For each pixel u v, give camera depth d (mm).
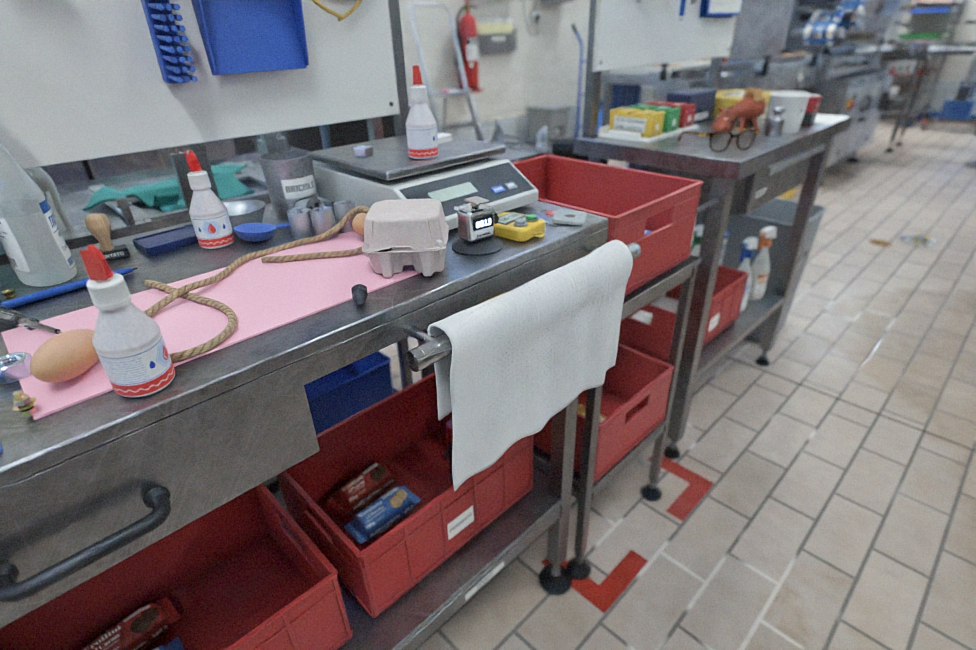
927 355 2093
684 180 1069
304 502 959
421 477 1164
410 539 887
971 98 5929
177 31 750
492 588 1270
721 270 1731
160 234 787
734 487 1527
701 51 1652
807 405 1841
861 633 1158
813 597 1232
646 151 1288
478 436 644
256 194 1086
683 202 1024
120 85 726
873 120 4591
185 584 951
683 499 1492
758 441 1690
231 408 491
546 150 1995
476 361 585
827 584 1259
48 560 430
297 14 824
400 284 638
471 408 617
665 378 1264
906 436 1695
